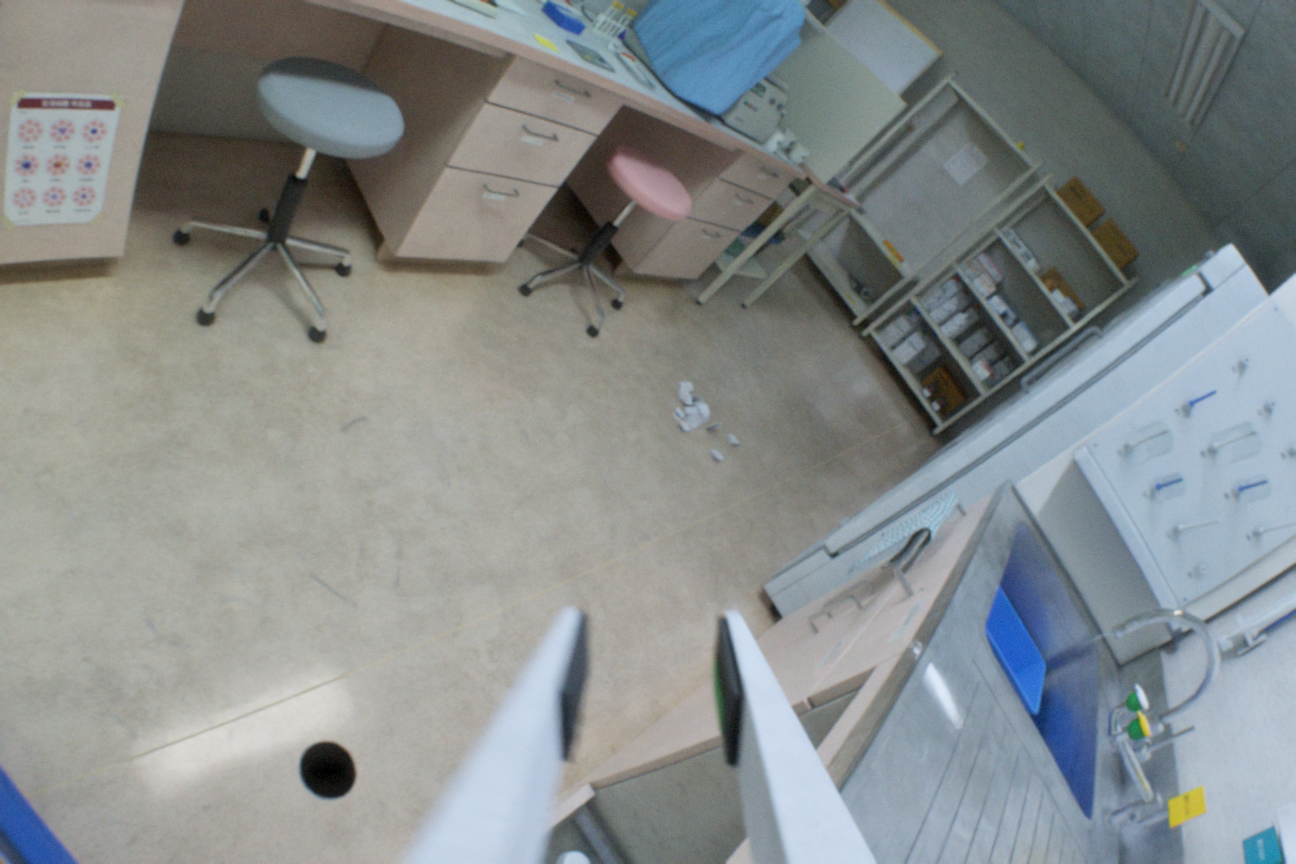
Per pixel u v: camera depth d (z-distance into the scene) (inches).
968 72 156.07
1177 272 133.08
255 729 35.19
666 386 91.63
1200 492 42.28
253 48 53.78
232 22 49.55
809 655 40.41
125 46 28.85
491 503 59.43
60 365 37.55
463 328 70.93
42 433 34.40
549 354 78.41
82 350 39.44
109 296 43.23
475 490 59.07
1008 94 150.83
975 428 128.37
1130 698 29.20
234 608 38.71
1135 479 45.81
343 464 51.21
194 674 34.44
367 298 63.72
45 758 25.06
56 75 26.75
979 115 153.38
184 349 46.19
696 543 75.49
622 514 70.22
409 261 70.90
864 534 67.45
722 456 90.40
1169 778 30.31
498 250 74.89
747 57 65.87
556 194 106.10
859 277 189.99
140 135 35.19
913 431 159.22
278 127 40.03
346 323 59.94
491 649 50.51
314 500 47.58
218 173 58.70
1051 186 148.20
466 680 47.44
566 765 48.33
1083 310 151.41
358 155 44.08
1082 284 150.25
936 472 61.10
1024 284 160.31
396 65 60.99
